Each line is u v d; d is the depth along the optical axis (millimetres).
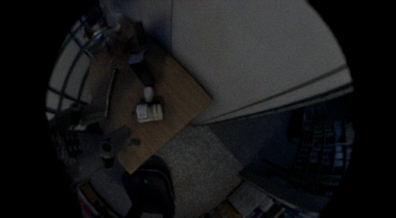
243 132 1090
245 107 165
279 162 1221
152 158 806
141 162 160
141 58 109
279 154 1239
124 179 467
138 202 441
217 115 296
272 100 103
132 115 159
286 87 73
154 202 490
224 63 130
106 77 159
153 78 188
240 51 92
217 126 1021
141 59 108
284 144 1316
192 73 230
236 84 144
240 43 83
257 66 90
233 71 128
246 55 90
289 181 585
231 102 191
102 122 144
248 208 520
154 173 582
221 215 645
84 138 521
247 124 1123
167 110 194
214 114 310
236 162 1008
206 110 343
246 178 826
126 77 178
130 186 468
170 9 86
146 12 116
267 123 1231
